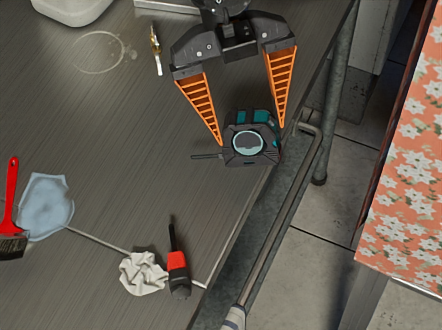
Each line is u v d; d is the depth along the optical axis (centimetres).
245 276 173.4
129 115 114.0
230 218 104.2
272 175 184.4
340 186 207.0
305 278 193.0
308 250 197.1
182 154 110.0
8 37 122.9
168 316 96.9
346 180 208.0
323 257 196.0
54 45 121.7
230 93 115.7
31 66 119.5
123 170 108.8
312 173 187.7
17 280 100.1
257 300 190.2
